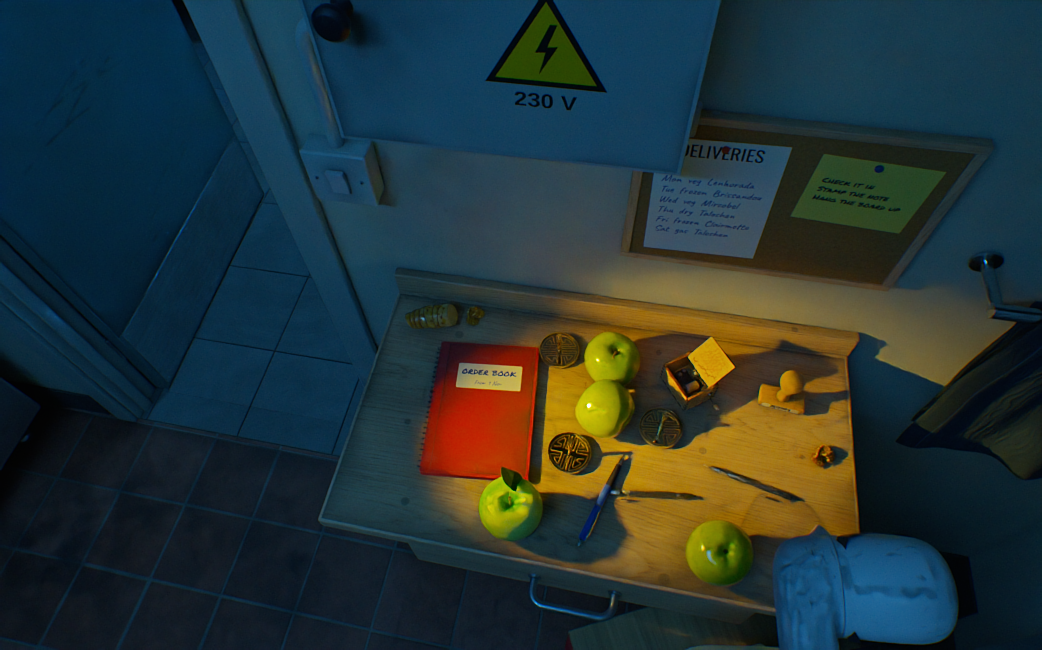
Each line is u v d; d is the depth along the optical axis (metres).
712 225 0.841
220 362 2.136
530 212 0.912
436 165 0.872
